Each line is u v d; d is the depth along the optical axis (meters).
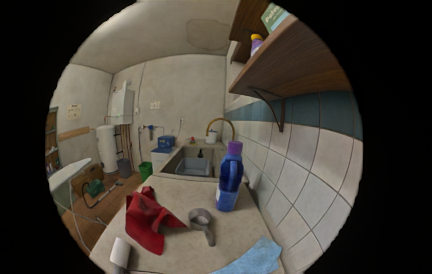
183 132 1.837
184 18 0.437
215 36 0.850
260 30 0.165
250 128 0.642
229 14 0.330
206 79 1.570
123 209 0.272
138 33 0.495
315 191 0.127
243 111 0.777
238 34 0.247
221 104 1.690
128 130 1.839
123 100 1.358
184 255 0.164
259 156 0.503
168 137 1.657
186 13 0.339
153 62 1.439
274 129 0.374
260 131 0.505
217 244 0.211
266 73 0.166
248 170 0.628
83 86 0.615
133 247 0.135
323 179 0.109
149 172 1.667
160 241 0.189
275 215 0.269
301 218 0.139
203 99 1.674
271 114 0.391
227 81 1.441
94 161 1.386
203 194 0.470
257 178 0.494
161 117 1.768
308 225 0.098
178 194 0.452
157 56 1.337
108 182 1.398
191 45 1.115
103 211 0.730
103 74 1.070
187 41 0.991
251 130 0.625
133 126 1.816
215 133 1.547
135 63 1.363
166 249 0.173
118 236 0.144
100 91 1.228
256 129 0.553
